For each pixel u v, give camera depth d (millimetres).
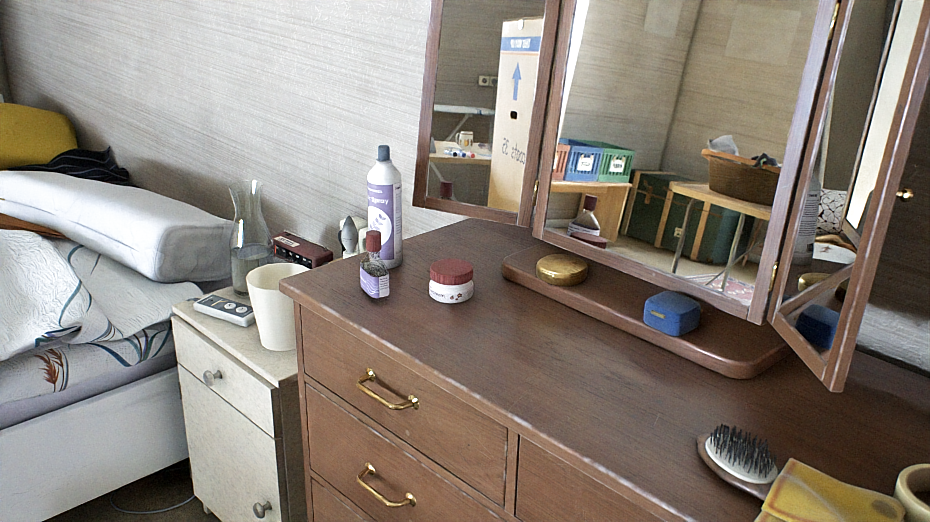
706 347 1155
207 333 1855
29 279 1964
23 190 2328
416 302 1315
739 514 898
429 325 1251
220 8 2229
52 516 1977
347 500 1445
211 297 1939
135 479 2097
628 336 1233
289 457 1774
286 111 2135
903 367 1192
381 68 1828
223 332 1844
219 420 1907
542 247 1447
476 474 1165
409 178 1859
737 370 1127
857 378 1143
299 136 2123
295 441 1772
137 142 2822
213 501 2063
